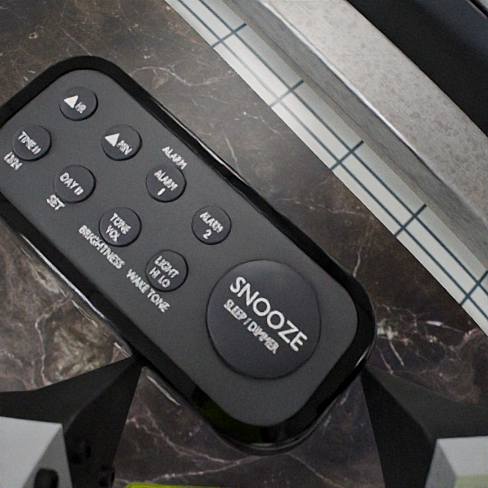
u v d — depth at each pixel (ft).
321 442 0.653
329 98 0.823
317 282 0.441
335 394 0.412
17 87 0.747
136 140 0.456
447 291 0.738
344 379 0.416
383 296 0.723
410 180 0.797
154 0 0.826
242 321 0.413
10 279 0.663
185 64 0.796
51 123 0.454
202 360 0.409
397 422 0.353
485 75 1.253
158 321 0.414
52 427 0.279
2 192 0.429
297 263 0.444
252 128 0.777
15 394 0.338
